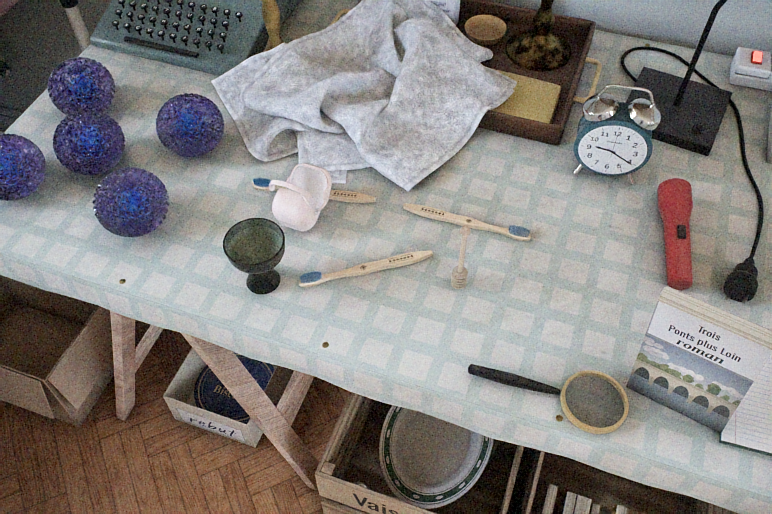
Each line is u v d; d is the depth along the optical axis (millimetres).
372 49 1200
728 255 973
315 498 1535
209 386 1675
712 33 1237
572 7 1290
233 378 1269
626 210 1024
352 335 906
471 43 1174
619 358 881
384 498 1291
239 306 935
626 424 829
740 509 812
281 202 966
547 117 1128
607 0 1258
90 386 1583
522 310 925
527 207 1030
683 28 1248
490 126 1118
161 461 1589
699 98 1137
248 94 1129
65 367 1511
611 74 1203
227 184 1065
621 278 953
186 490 1549
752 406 833
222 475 1568
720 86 1181
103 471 1577
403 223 1015
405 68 1095
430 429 1572
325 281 957
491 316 920
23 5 1786
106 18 1268
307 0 1344
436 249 987
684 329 730
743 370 721
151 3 1271
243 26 1229
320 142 1091
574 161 1083
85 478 1569
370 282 955
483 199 1040
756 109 1146
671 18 1242
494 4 1270
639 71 1207
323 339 903
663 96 1141
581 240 992
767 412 828
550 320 915
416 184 1060
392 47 1157
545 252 981
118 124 1147
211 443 1613
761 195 1037
